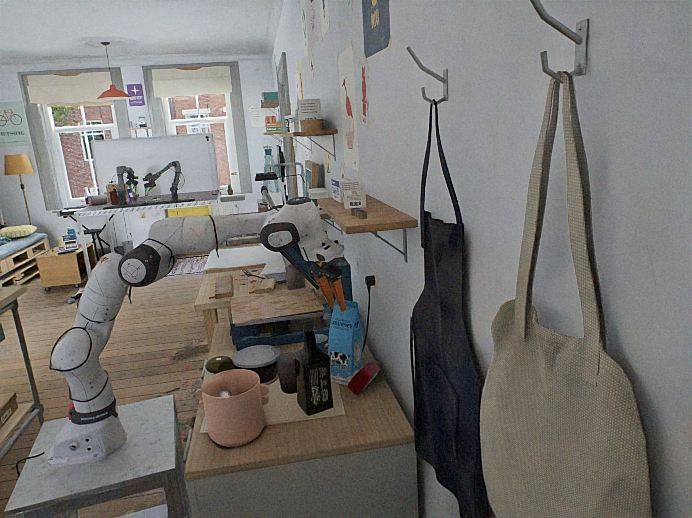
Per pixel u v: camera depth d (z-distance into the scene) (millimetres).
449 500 1136
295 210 1361
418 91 1049
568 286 594
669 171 429
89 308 1412
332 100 2169
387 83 1278
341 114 1986
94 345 1441
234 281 2478
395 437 1272
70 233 5920
